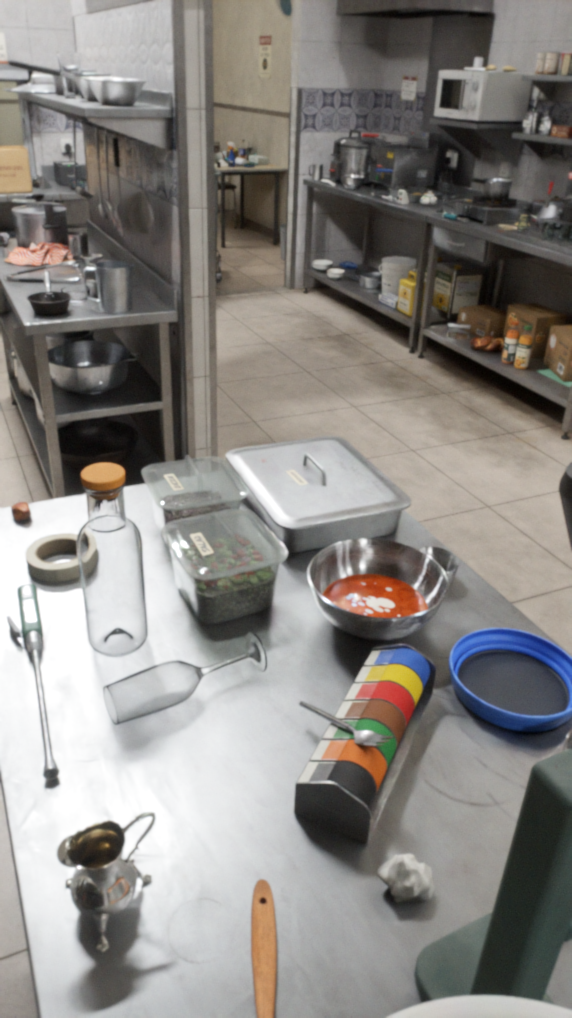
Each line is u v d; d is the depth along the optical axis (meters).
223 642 1.139
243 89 8.387
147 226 3.002
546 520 3.236
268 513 1.343
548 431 4.049
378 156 5.421
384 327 5.614
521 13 4.587
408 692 0.973
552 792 0.509
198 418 2.984
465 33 5.044
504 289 5.150
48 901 0.780
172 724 0.994
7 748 0.952
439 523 3.190
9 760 0.936
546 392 4.012
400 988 0.716
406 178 5.249
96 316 2.688
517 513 3.281
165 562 1.318
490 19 4.816
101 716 1.003
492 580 2.841
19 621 1.168
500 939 0.599
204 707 1.022
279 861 0.827
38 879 0.801
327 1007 0.699
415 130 5.464
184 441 3.065
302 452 1.549
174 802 0.889
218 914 0.773
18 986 1.549
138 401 2.940
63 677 1.065
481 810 0.891
